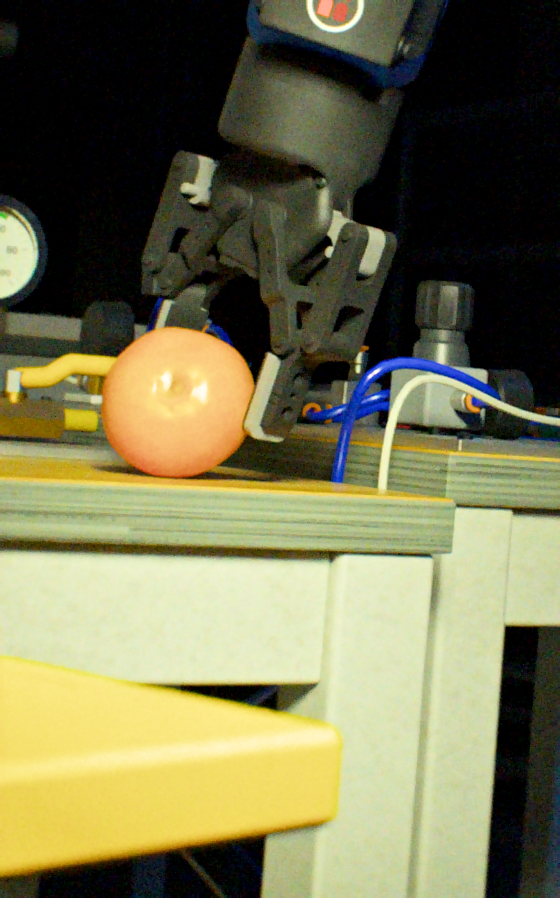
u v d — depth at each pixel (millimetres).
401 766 893
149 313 9334
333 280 855
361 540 877
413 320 10118
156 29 9358
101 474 875
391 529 885
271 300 876
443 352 1098
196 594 847
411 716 896
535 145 5448
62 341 2694
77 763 210
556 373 4798
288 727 239
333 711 875
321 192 873
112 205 9236
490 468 974
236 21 9584
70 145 9128
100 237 9203
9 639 803
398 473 998
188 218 945
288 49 866
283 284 873
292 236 879
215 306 9519
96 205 9193
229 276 937
